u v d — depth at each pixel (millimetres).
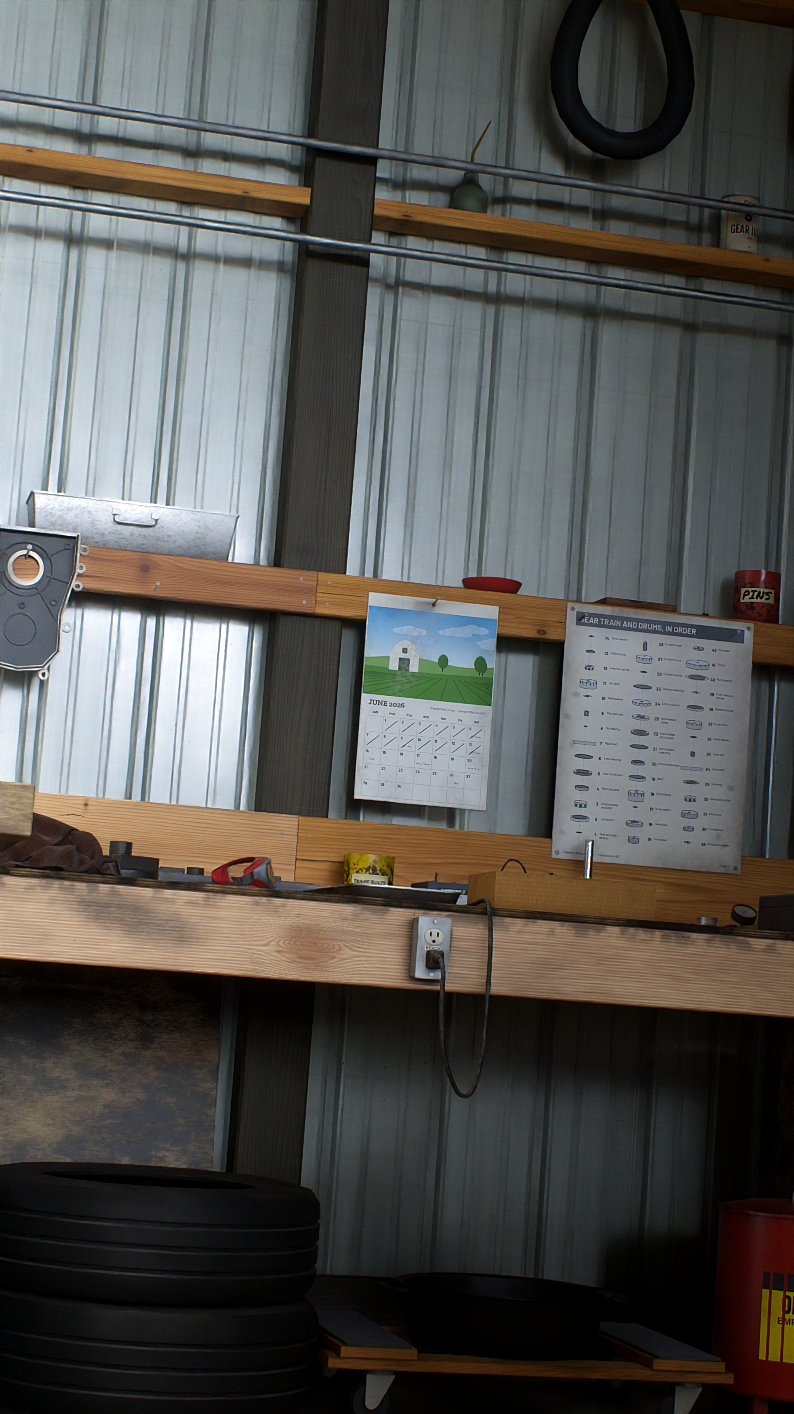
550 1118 5247
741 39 5612
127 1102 4979
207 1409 4194
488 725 5149
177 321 5254
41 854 4282
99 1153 4937
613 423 5440
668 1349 4577
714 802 5251
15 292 5160
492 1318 4476
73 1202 4225
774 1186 5062
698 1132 5316
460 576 5321
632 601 5281
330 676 5129
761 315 5549
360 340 5220
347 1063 5154
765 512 5502
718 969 4402
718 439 5497
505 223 5323
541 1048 5274
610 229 5486
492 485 5360
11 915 4124
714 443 5494
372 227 5343
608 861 5183
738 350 5527
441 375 5359
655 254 5397
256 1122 4997
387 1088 5168
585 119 5323
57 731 5086
